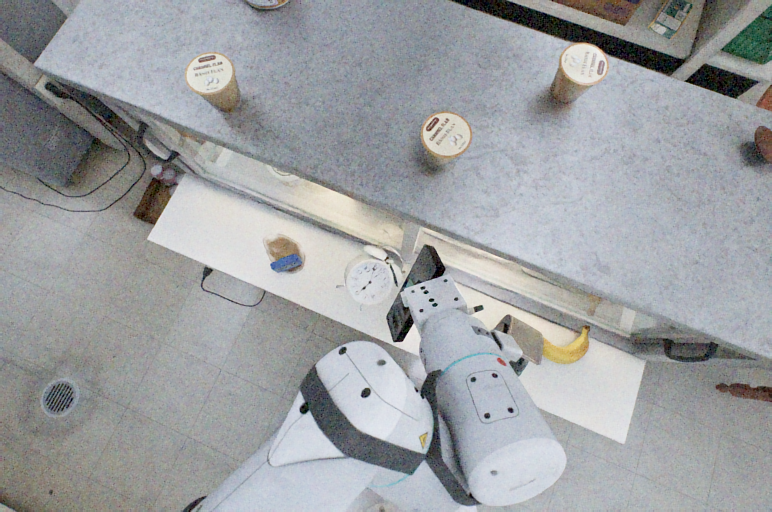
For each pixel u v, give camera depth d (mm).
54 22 1522
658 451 1614
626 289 521
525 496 367
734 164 563
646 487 1583
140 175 1892
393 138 571
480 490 346
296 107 583
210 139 585
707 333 509
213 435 1623
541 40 612
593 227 541
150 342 1709
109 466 1595
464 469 362
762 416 1647
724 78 1881
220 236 992
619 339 929
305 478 297
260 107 583
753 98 2002
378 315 947
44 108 1610
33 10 1442
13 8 1383
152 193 1840
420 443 333
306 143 569
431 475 351
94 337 1714
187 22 617
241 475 318
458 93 589
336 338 1716
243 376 1678
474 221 542
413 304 546
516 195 551
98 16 619
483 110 583
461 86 592
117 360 1691
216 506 305
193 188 1022
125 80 593
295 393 1662
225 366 1687
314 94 588
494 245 534
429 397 381
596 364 922
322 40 610
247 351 1702
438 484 361
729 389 1592
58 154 1740
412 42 610
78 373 1678
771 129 577
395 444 312
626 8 1804
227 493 310
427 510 374
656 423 1639
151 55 603
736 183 557
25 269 1783
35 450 1608
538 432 346
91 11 622
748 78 1845
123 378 1674
